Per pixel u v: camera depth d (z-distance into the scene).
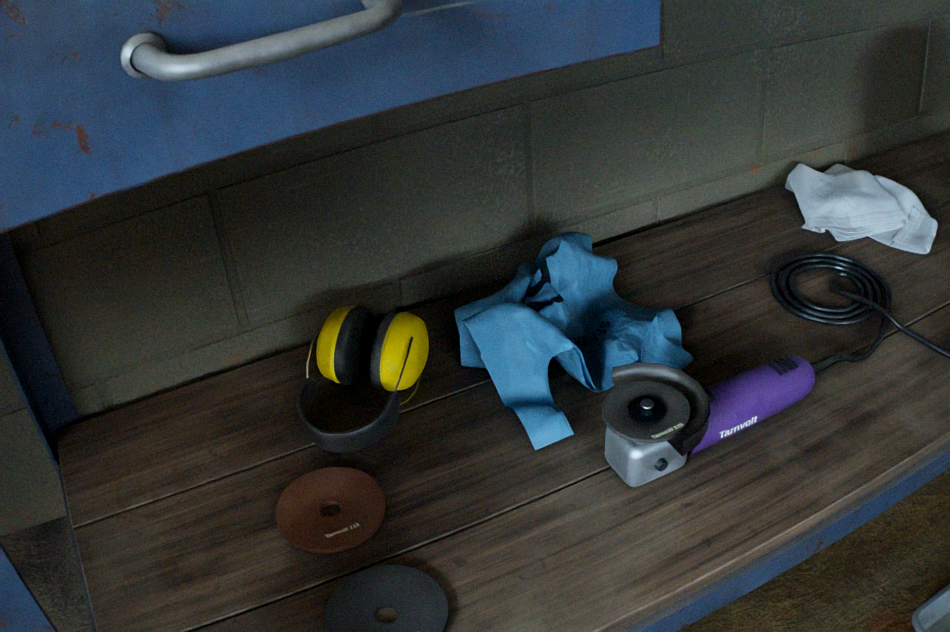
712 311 1.183
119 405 1.125
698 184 1.375
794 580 1.021
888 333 1.120
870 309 1.161
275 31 0.396
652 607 0.840
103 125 0.381
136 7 0.361
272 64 0.404
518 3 0.442
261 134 0.419
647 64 1.216
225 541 0.929
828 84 1.389
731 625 0.982
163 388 1.143
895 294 1.183
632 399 0.950
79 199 0.393
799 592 1.006
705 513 0.918
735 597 0.895
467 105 1.131
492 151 1.182
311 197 1.102
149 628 0.838
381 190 1.140
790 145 1.420
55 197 0.387
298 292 1.163
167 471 1.015
